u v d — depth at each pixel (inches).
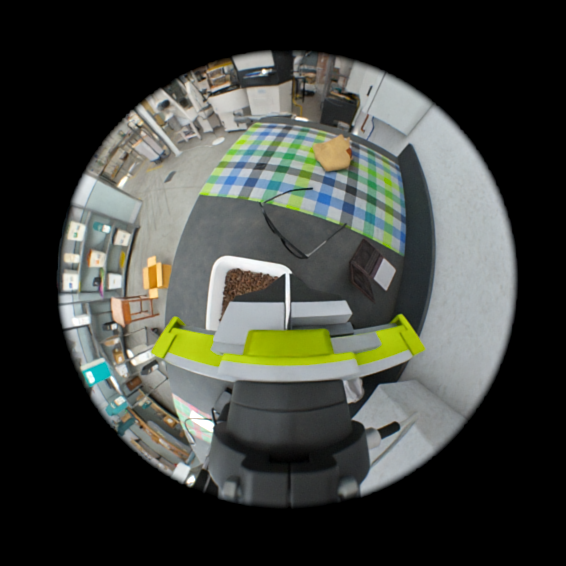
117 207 27.53
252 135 8.85
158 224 44.95
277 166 8.80
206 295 8.79
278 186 8.73
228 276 8.28
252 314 2.43
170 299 8.81
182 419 8.67
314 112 45.14
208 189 8.78
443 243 4.90
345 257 8.76
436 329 4.46
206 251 8.81
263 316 2.39
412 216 7.76
